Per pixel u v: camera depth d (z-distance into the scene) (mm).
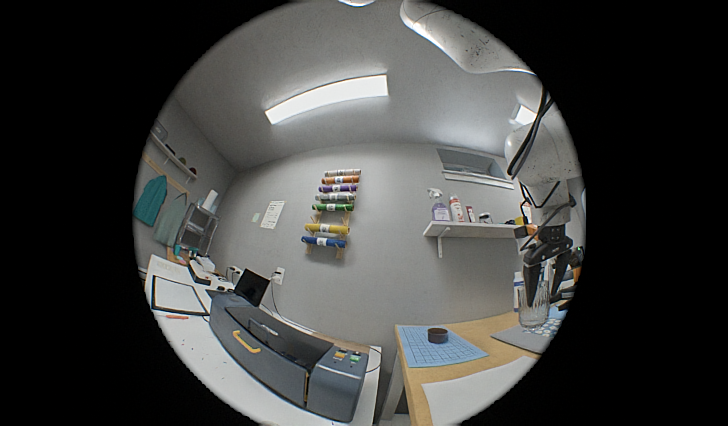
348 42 398
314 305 637
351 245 773
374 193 919
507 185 711
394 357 434
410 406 67
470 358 145
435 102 719
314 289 683
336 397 104
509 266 479
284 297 679
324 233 844
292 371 133
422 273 622
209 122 787
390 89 719
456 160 1099
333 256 760
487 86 398
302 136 1223
